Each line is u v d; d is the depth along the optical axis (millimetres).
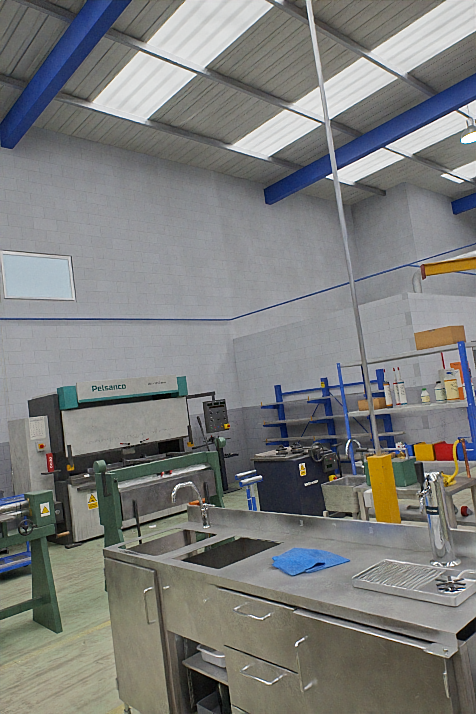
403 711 1518
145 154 10370
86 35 6274
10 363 8058
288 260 12762
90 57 7402
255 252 12035
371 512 4394
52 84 7089
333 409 9302
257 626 1985
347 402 9076
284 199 13009
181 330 10309
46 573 4219
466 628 1543
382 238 14208
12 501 5950
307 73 8456
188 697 2521
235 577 2122
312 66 8291
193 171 11145
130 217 9914
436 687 1439
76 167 9315
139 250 9937
